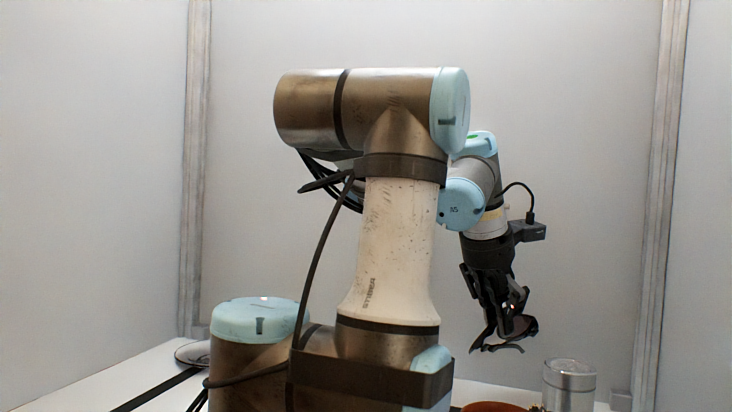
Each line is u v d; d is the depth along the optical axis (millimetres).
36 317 770
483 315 928
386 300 437
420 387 409
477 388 906
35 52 739
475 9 912
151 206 982
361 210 636
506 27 898
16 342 743
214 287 1086
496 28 903
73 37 796
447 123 450
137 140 937
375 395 419
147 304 990
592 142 865
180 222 1065
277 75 1026
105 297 892
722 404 542
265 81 1034
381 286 443
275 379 452
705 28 701
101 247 876
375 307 435
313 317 1023
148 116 958
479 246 749
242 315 474
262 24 1031
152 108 967
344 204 620
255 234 1053
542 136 888
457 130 454
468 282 848
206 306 1093
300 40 1009
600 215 866
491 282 780
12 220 724
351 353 434
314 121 485
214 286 1086
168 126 1011
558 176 883
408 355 428
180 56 1030
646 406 830
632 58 843
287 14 1015
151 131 968
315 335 468
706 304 615
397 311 432
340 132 483
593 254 872
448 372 461
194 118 1049
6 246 719
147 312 992
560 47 874
